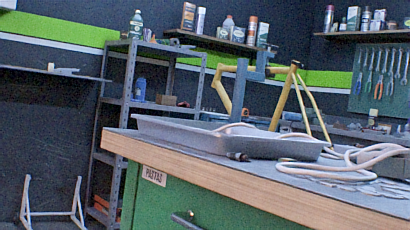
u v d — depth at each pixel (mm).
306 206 453
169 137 732
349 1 4112
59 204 3250
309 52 4441
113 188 3001
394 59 3685
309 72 4419
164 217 730
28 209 2950
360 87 3878
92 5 3245
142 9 3456
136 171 816
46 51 3102
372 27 3655
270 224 546
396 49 3678
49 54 3115
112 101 3136
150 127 778
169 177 729
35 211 3161
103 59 3308
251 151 654
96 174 3382
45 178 3179
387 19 3787
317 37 4377
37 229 3007
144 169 793
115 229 3258
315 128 3411
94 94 3316
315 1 4424
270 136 844
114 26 3349
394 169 606
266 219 553
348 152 735
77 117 3264
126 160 3095
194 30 3720
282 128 3620
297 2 4298
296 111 4420
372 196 453
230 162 578
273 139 661
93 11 3253
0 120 2981
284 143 683
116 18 3352
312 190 450
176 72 3666
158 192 751
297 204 463
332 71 4200
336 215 424
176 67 3662
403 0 3681
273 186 492
